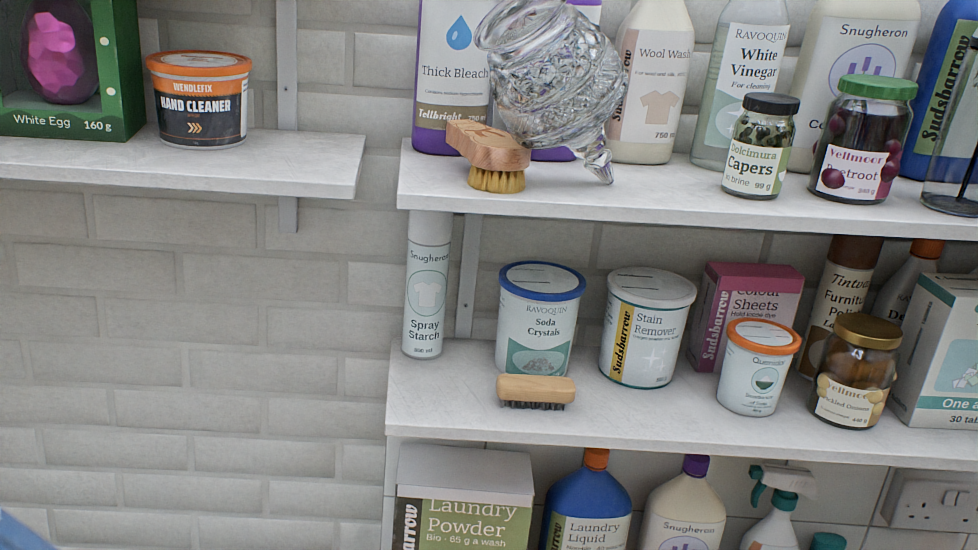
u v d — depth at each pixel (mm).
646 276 1109
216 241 1156
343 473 1319
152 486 1334
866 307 1184
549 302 1044
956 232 884
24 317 1210
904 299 1101
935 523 1292
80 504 1351
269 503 1348
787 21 1026
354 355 1232
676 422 1034
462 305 1179
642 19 955
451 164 979
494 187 887
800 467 1250
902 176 1033
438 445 1261
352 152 1000
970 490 1265
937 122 983
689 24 961
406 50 1045
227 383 1252
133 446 1302
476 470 1211
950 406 1043
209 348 1231
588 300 1186
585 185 934
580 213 881
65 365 1243
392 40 1040
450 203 878
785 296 1103
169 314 1205
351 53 1050
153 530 1371
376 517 1354
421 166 964
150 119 1086
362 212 1136
